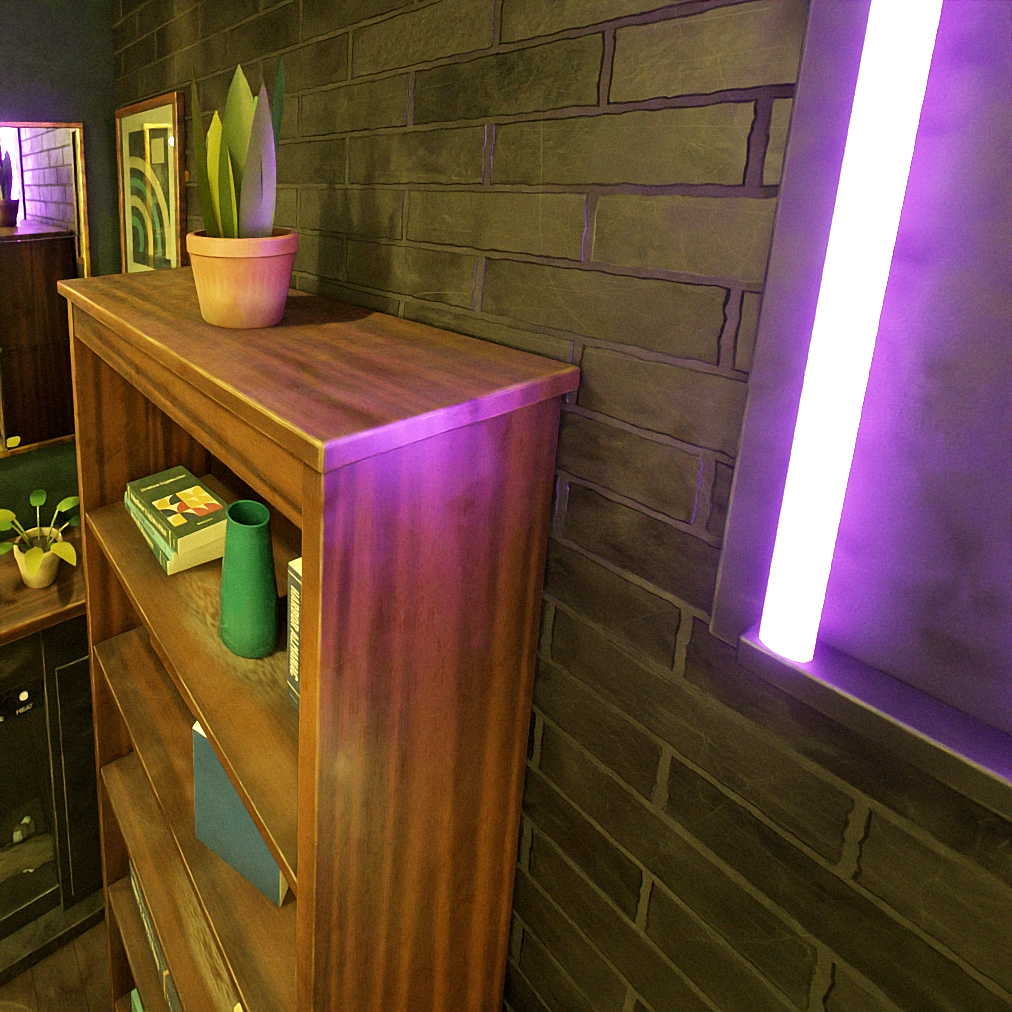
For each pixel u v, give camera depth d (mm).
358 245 803
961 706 357
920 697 367
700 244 459
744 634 418
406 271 730
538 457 558
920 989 394
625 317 512
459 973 641
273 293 693
